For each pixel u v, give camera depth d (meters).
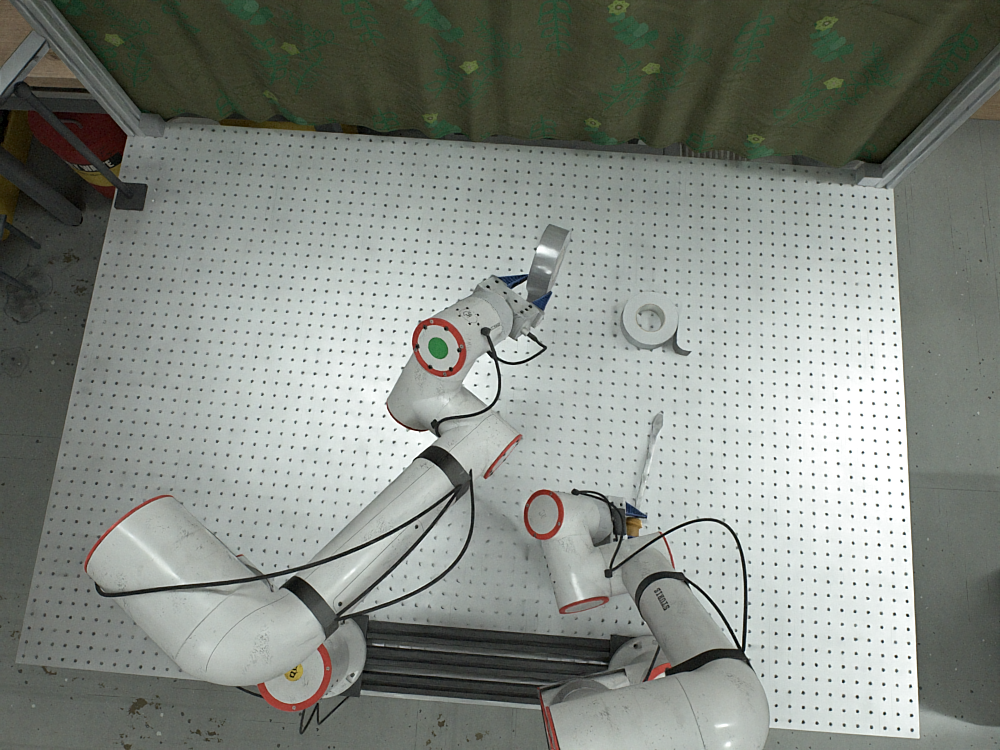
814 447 1.438
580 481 1.423
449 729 2.157
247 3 1.257
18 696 2.177
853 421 1.450
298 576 0.814
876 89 1.323
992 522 2.292
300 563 1.388
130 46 1.392
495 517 1.407
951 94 1.298
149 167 1.582
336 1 1.235
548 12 1.231
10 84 1.151
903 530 1.401
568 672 1.319
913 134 1.420
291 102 1.524
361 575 0.827
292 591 0.794
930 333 2.435
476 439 0.961
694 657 0.818
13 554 2.273
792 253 1.532
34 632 1.359
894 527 1.402
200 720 2.162
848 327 1.494
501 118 1.532
